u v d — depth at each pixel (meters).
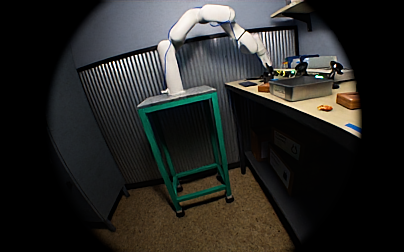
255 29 1.021
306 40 0.988
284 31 1.052
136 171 1.370
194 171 1.249
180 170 1.416
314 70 0.627
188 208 1.118
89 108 1.050
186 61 1.069
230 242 0.813
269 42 1.077
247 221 0.923
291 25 1.057
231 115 1.268
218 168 1.217
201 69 1.104
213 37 1.017
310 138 0.736
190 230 0.937
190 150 1.352
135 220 1.069
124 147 1.272
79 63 0.995
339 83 0.524
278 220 0.874
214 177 1.402
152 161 1.349
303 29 0.979
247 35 0.798
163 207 1.164
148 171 1.388
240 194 1.154
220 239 0.843
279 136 0.908
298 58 0.849
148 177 1.410
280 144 0.915
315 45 0.917
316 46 0.910
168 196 1.273
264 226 0.861
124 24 0.946
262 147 1.104
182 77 1.108
